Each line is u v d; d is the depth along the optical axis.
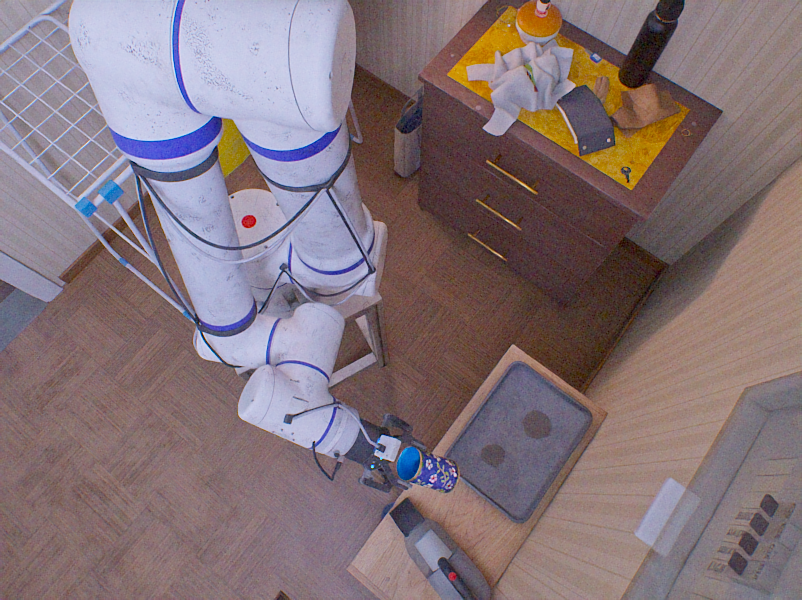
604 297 2.138
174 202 0.715
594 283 2.156
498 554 1.342
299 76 0.527
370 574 1.330
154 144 0.626
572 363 2.058
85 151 1.868
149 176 0.684
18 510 1.903
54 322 2.115
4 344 2.084
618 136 1.429
